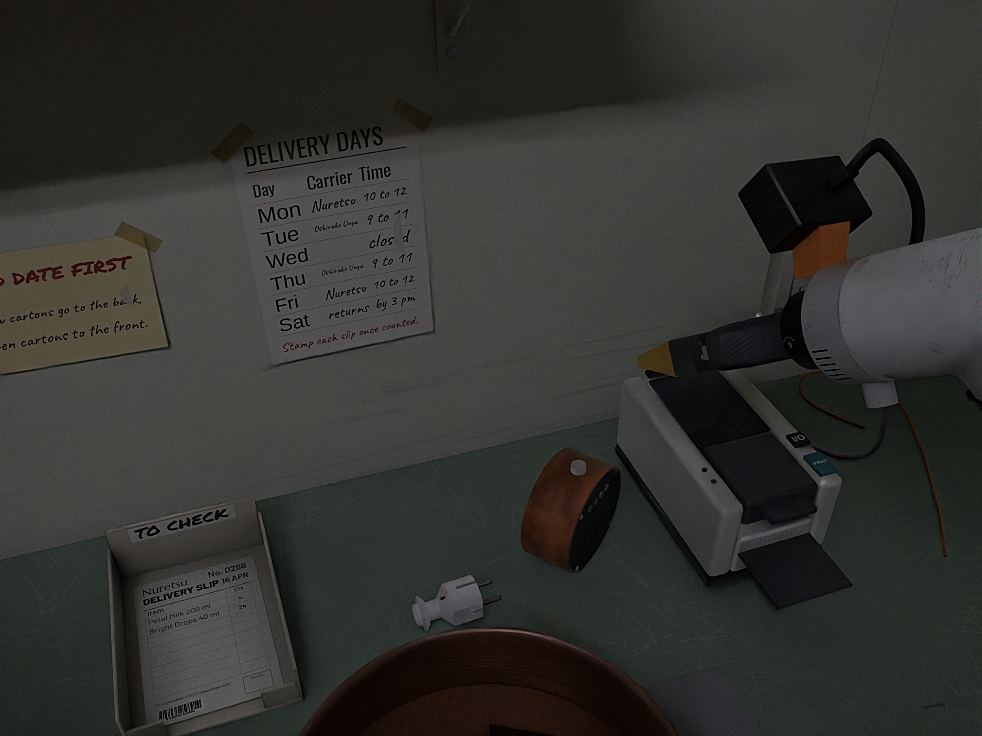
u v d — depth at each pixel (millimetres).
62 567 815
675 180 844
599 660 650
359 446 903
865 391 544
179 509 873
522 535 781
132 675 720
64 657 738
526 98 748
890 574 805
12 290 696
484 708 692
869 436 954
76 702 705
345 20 665
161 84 648
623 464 922
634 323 929
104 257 706
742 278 943
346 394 861
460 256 815
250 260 750
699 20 758
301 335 803
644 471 866
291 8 647
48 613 774
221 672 722
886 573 806
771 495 748
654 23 746
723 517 737
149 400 794
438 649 676
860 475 907
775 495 748
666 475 821
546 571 811
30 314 711
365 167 735
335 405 864
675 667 730
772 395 1010
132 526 770
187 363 785
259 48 656
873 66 843
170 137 671
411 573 810
